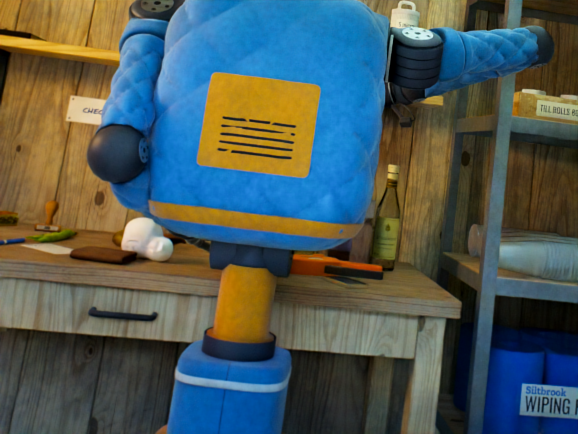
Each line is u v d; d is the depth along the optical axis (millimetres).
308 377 2220
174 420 1327
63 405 2094
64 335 2123
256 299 1406
